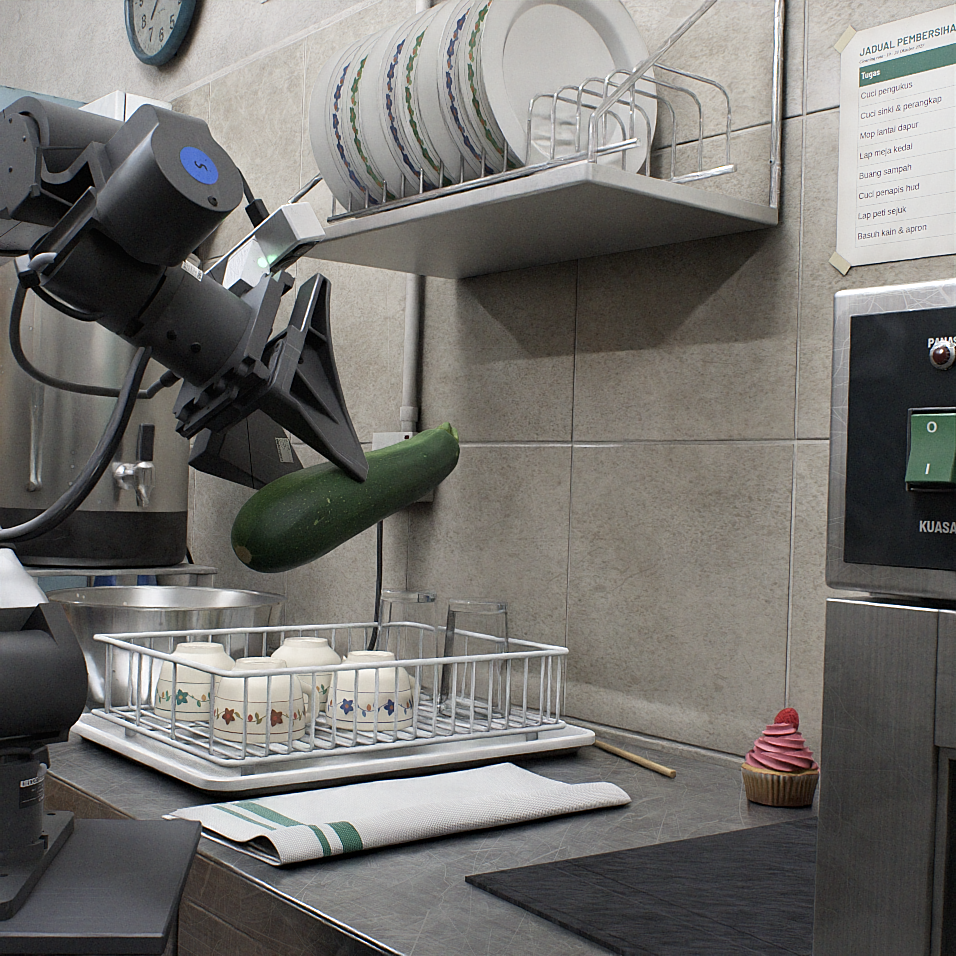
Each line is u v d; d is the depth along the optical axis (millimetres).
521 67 1251
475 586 1567
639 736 1351
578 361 1439
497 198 1160
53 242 716
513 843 960
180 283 727
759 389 1242
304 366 764
